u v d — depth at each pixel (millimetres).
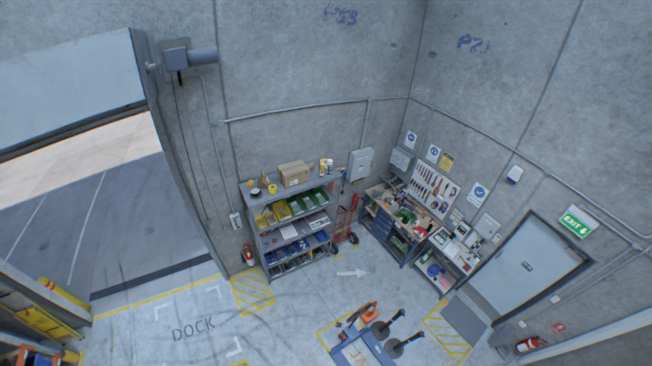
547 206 1699
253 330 2699
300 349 2540
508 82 1737
